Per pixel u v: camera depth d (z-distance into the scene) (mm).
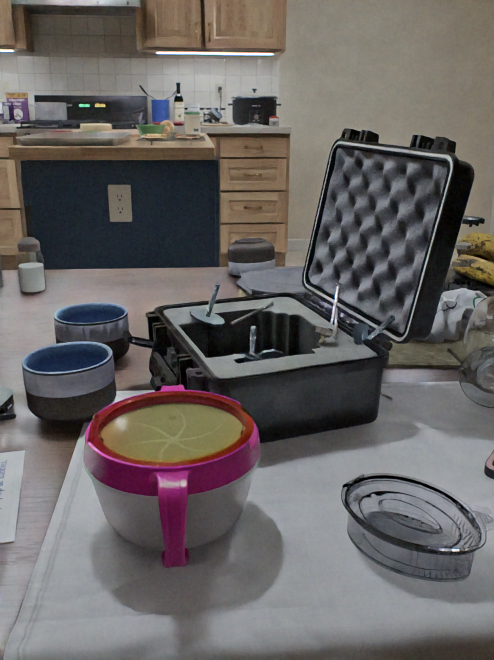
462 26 4578
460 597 392
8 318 907
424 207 583
